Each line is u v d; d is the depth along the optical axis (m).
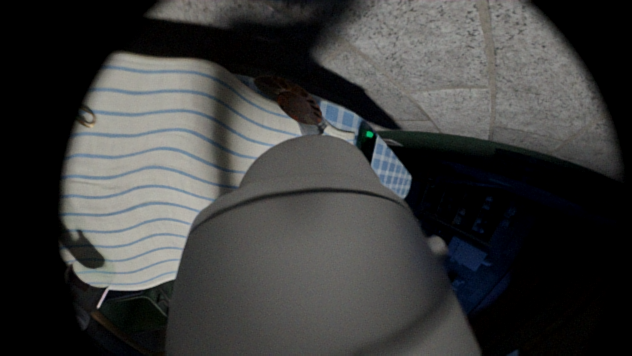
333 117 0.269
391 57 0.192
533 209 1.414
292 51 0.201
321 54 0.211
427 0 0.067
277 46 0.182
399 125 0.628
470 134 0.430
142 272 0.137
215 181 0.189
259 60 0.222
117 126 0.063
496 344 1.476
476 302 2.238
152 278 0.153
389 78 0.268
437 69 0.186
